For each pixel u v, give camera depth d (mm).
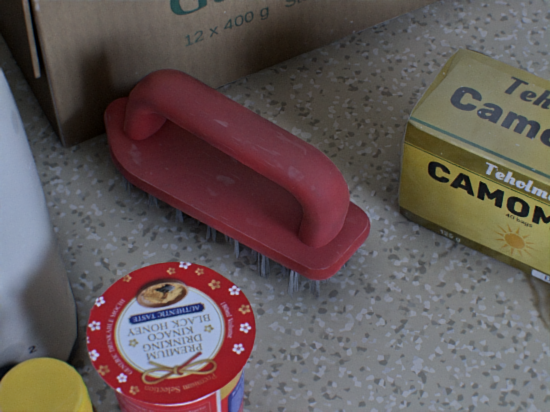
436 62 809
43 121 781
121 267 717
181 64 766
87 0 694
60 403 550
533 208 669
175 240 728
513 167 657
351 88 796
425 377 674
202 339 561
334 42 819
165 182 705
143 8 719
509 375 674
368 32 825
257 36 781
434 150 679
